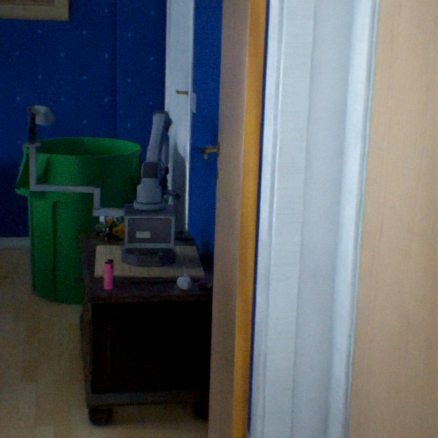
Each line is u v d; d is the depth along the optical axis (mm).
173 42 5160
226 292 2525
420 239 1635
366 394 1926
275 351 2126
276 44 1969
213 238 3909
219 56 3733
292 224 2059
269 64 2029
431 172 1585
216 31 3797
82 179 4519
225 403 2503
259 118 2135
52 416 3457
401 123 1719
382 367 1830
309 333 2145
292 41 1961
